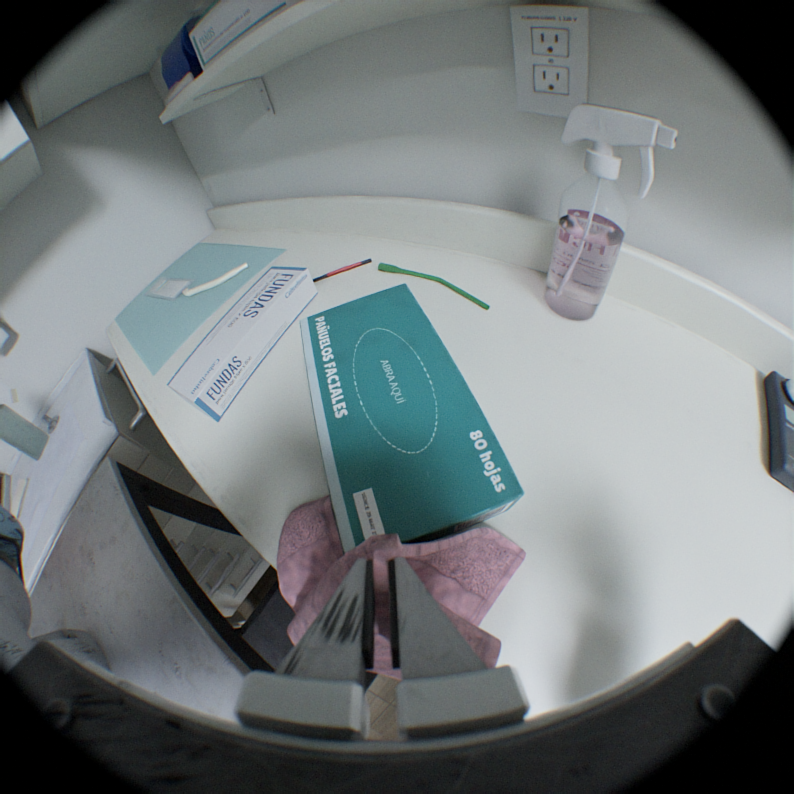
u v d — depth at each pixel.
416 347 0.238
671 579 0.129
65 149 0.285
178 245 0.678
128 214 0.514
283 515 0.231
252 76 0.278
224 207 0.634
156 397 0.354
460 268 0.373
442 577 0.172
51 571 0.188
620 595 0.139
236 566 0.732
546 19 0.099
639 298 0.272
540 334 0.286
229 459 0.273
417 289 0.362
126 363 0.434
